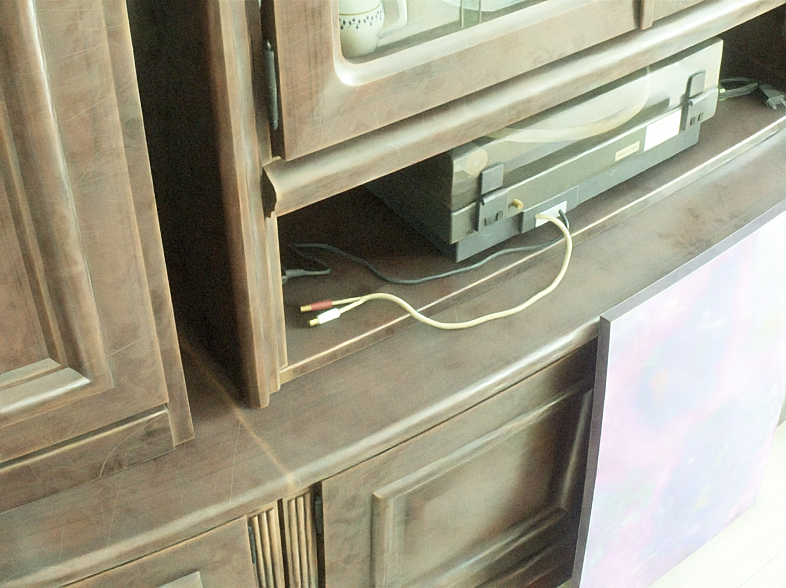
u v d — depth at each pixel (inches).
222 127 33.52
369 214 48.61
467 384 39.29
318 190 36.30
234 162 34.06
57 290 31.61
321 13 33.52
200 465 36.98
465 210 42.39
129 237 31.98
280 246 47.14
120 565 35.29
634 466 45.27
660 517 48.58
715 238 44.92
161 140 39.91
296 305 43.49
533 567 50.88
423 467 41.03
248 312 37.05
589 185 46.46
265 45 33.24
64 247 30.62
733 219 45.92
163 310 34.98
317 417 38.67
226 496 35.51
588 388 44.16
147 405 35.15
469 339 41.56
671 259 44.14
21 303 31.66
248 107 34.12
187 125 36.73
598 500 44.73
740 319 45.82
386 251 46.07
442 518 43.61
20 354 32.40
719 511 52.23
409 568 44.78
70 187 30.31
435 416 38.45
